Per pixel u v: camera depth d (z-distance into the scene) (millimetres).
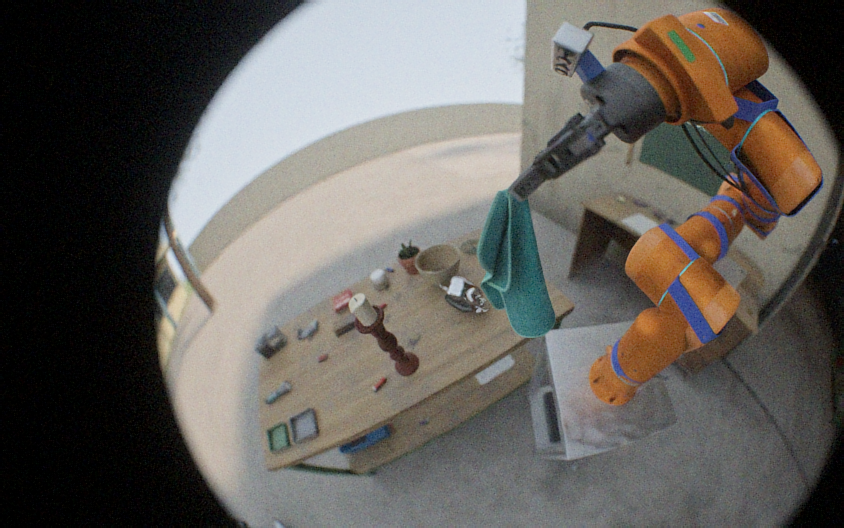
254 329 1292
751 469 527
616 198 1469
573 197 2170
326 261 2111
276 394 371
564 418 479
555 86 1488
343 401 442
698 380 1187
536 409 1019
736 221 267
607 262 2096
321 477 652
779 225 588
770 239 692
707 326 213
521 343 628
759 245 793
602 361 533
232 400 641
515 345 610
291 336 555
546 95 1638
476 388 1043
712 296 213
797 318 1500
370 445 756
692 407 1054
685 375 1230
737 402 979
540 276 283
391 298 712
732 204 274
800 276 481
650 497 699
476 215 2728
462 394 1016
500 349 595
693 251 252
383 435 758
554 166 162
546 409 970
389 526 568
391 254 2153
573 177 2026
